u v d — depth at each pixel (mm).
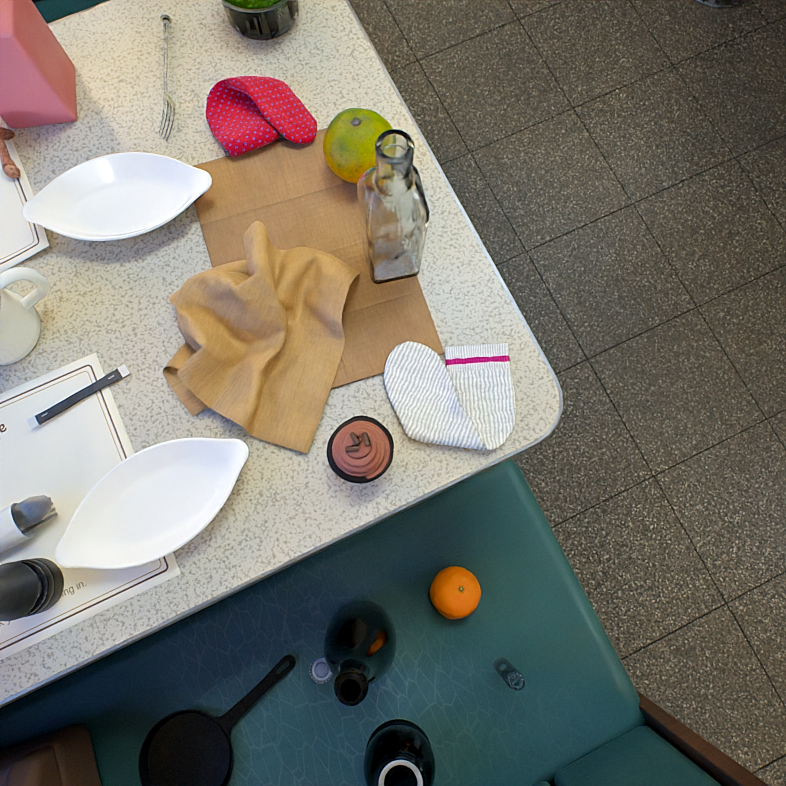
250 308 588
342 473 572
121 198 667
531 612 857
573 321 1439
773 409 1395
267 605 858
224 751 815
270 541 595
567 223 1495
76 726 798
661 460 1368
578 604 862
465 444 603
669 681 1267
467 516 886
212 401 605
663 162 1533
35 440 615
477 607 859
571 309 1446
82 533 572
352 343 635
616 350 1424
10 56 596
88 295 650
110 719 825
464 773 812
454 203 675
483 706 830
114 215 662
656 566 1317
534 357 637
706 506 1346
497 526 883
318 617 855
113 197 667
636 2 1639
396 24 1620
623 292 1456
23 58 600
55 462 610
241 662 841
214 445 587
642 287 1459
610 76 1587
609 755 775
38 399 624
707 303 1451
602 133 1550
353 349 634
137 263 658
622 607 1298
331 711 828
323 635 849
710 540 1330
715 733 1246
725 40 1613
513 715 828
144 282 653
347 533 597
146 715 826
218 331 605
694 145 1544
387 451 576
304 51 718
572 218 1498
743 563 1320
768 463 1367
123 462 578
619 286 1459
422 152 689
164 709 828
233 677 837
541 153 1537
